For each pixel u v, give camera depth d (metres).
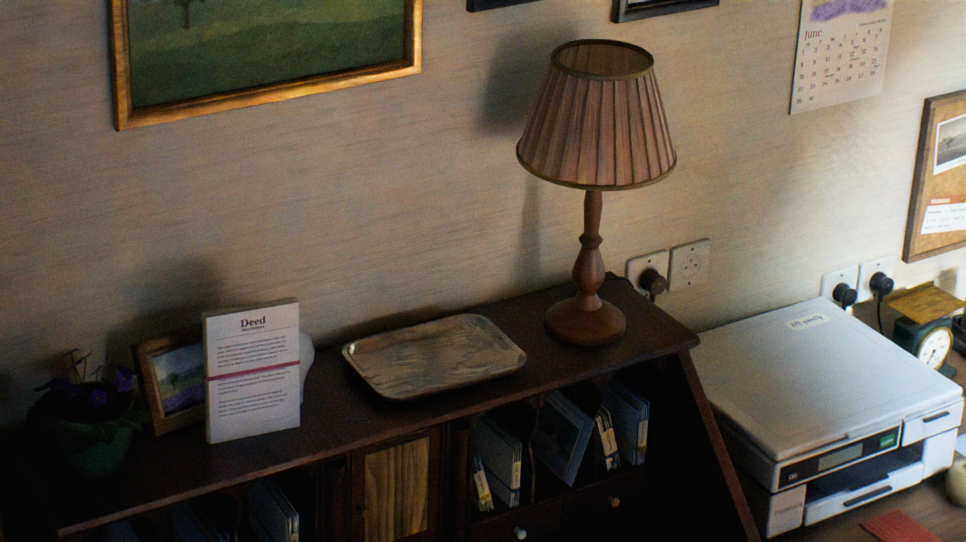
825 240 3.213
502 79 2.688
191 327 2.469
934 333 3.217
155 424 2.431
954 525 2.861
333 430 2.476
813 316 3.118
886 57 3.115
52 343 2.442
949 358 3.339
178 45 2.373
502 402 2.573
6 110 2.281
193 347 2.481
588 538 2.779
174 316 2.532
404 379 2.597
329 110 2.544
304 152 2.547
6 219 2.337
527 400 2.657
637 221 2.946
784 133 3.055
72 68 2.308
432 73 2.616
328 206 2.604
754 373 2.938
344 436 2.464
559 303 2.772
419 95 2.618
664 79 2.862
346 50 2.516
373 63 2.549
